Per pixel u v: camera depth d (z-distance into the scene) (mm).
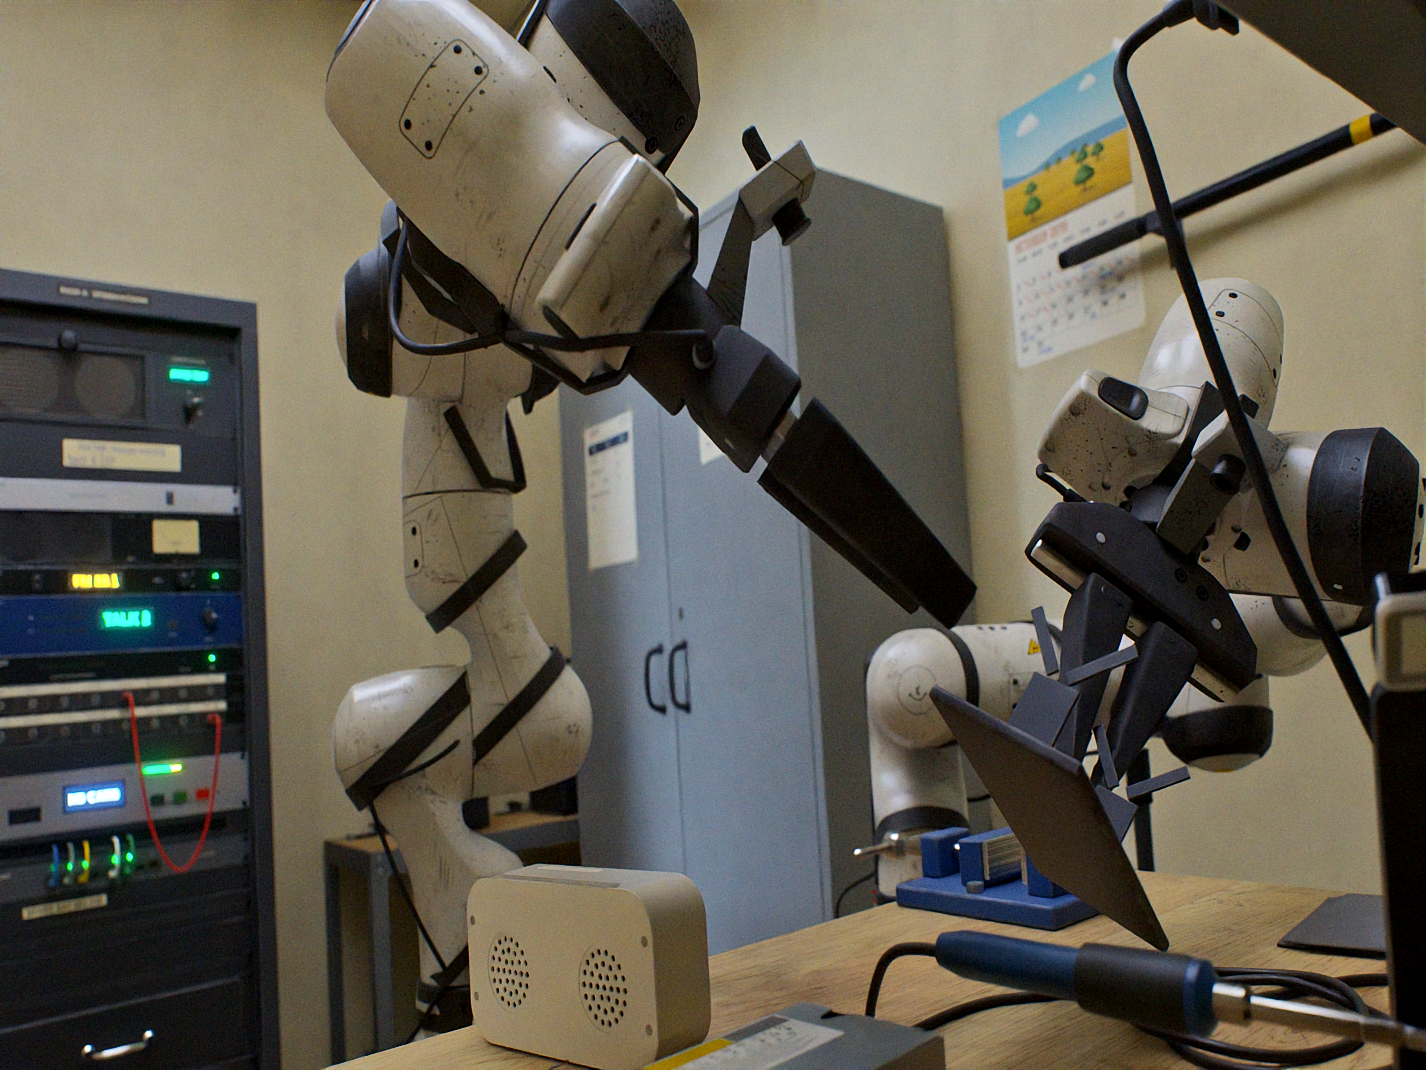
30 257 2485
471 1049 565
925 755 1217
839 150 2449
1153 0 1798
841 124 2442
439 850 955
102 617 1905
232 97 2808
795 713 1879
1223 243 1704
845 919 785
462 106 447
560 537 3317
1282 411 1631
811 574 1842
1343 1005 503
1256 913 693
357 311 874
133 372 1980
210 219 2747
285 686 2763
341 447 2911
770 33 2651
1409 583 295
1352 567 657
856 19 2397
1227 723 1023
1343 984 505
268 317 2818
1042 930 701
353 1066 554
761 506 1952
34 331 1878
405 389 918
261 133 2848
